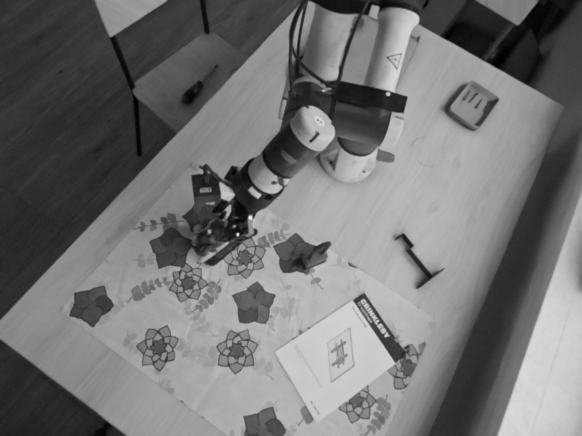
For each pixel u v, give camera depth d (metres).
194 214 0.829
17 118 1.691
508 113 1.043
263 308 0.773
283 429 0.699
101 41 1.897
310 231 0.848
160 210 0.823
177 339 0.733
